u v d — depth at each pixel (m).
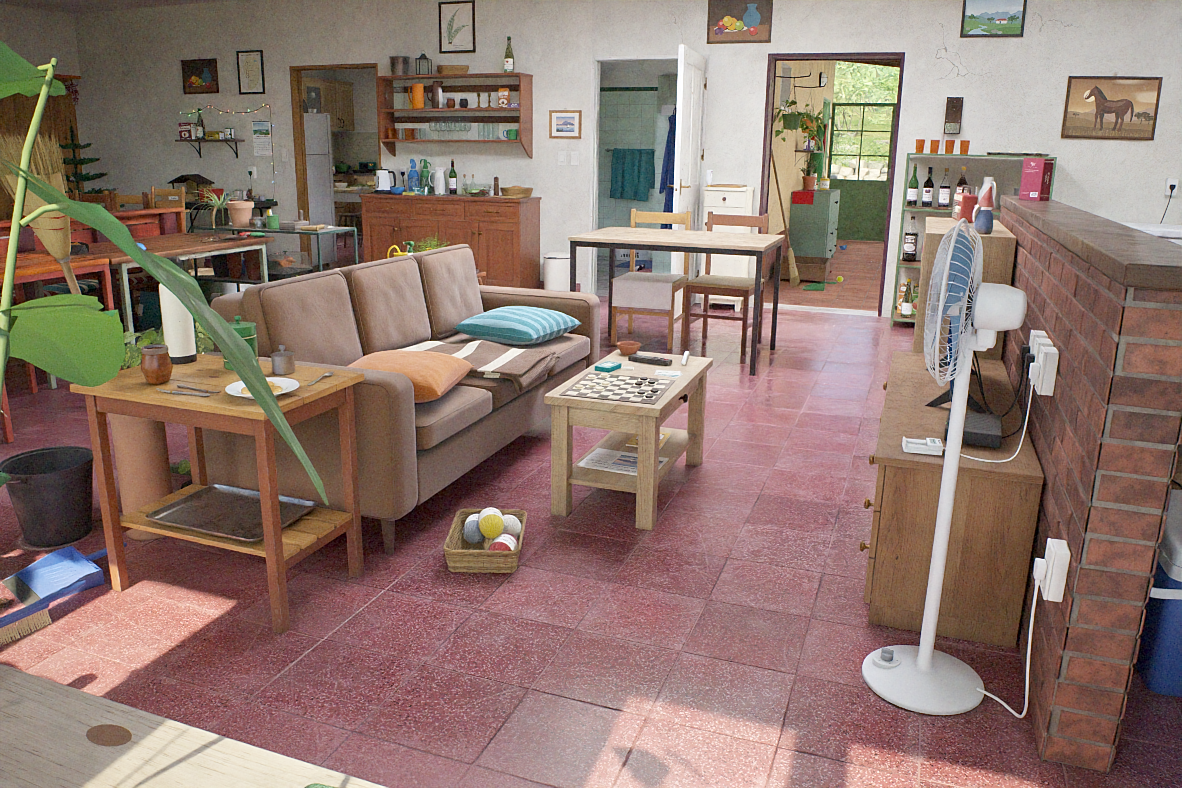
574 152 7.757
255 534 2.491
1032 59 6.370
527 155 7.848
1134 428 1.692
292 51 8.512
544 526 3.112
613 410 3.007
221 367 2.631
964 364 1.987
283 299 3.030
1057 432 2.166
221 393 2.356
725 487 3.494
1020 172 6.578
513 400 3.578
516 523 2.918
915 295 6.896
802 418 4.411
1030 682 2.133
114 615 2.462
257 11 8.543
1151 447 1.695
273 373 2.570
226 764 0.617
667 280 5.828
